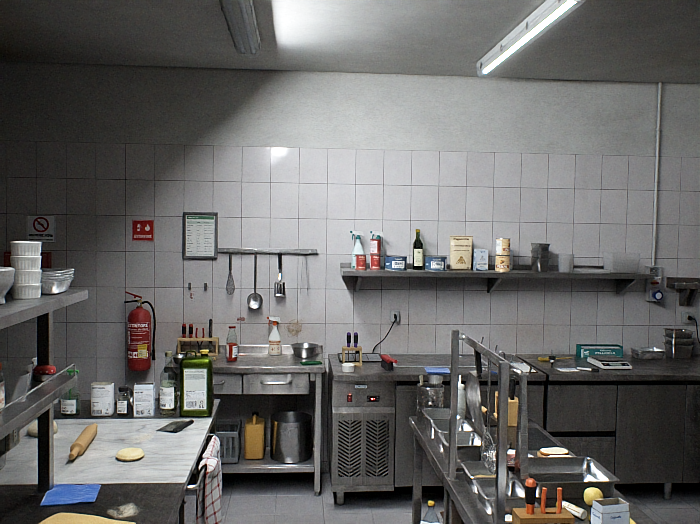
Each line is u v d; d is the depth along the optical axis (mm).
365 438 4349
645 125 5100
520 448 1992
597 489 2327
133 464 2587
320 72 4905
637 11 3437
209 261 4911
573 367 4628
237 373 4513
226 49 4320
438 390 3270
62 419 3157
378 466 4364
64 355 4867
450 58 4458
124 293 4877
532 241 5079
